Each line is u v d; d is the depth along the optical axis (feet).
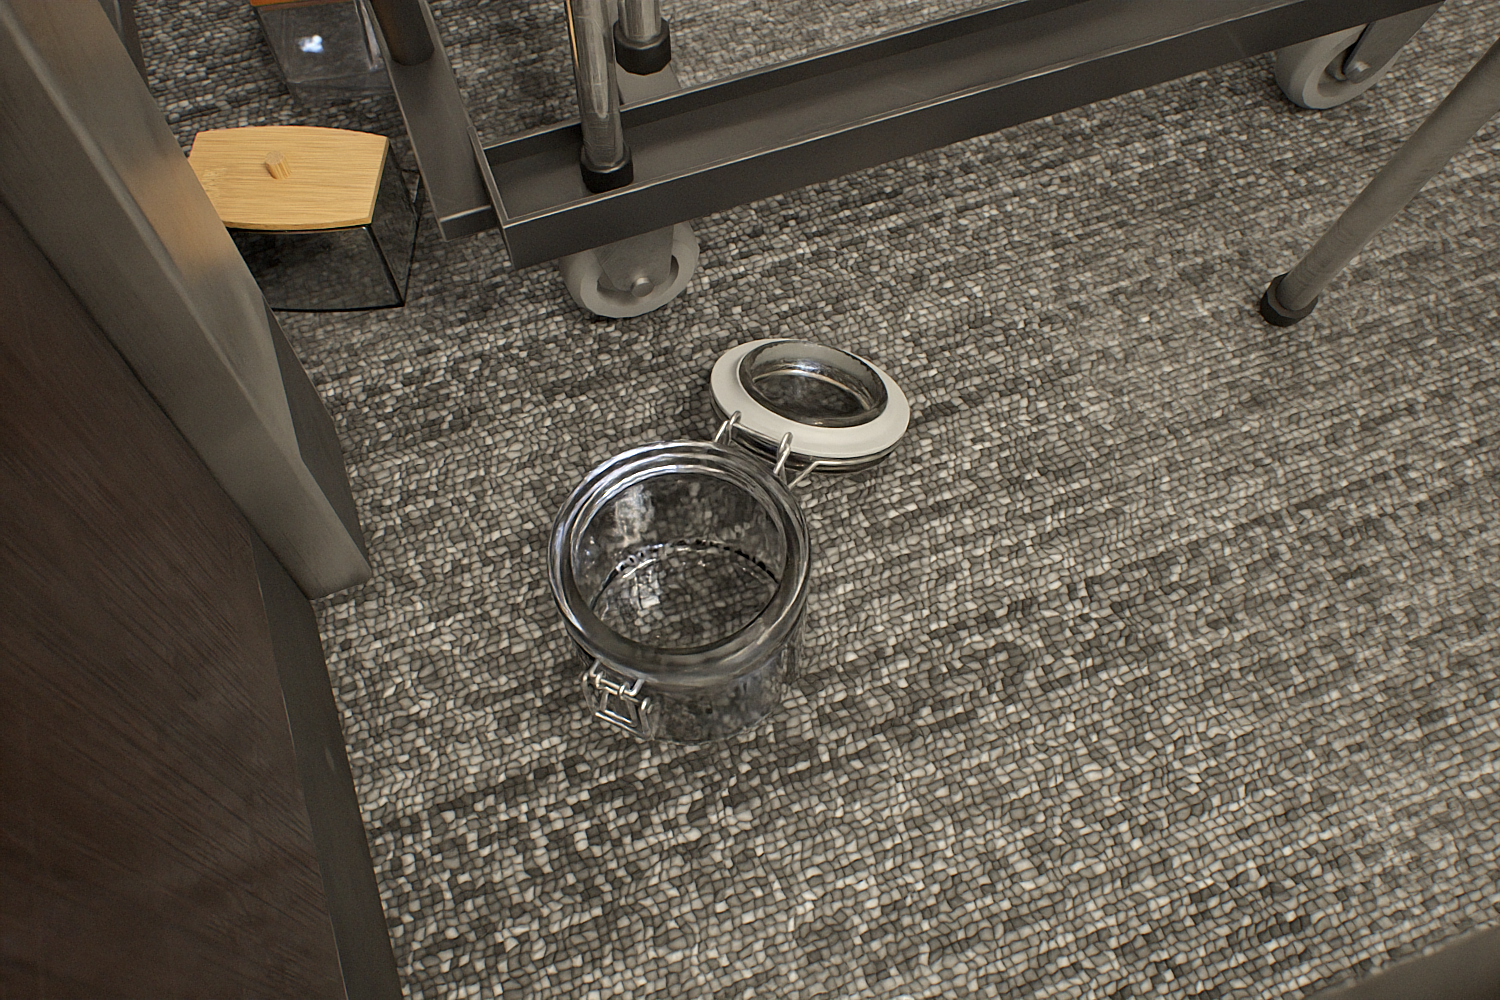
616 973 1.759
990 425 2.158
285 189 2.114
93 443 1.233
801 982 1.750
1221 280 2.292
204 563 1.480
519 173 1.982
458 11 2.639
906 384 2.199
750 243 2.346
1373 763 1.880
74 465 1.161
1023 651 1.969
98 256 1.308
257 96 2.535
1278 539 2.052
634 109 1.994
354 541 1.958
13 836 0.822
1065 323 2.253
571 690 1.950
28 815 0.852
